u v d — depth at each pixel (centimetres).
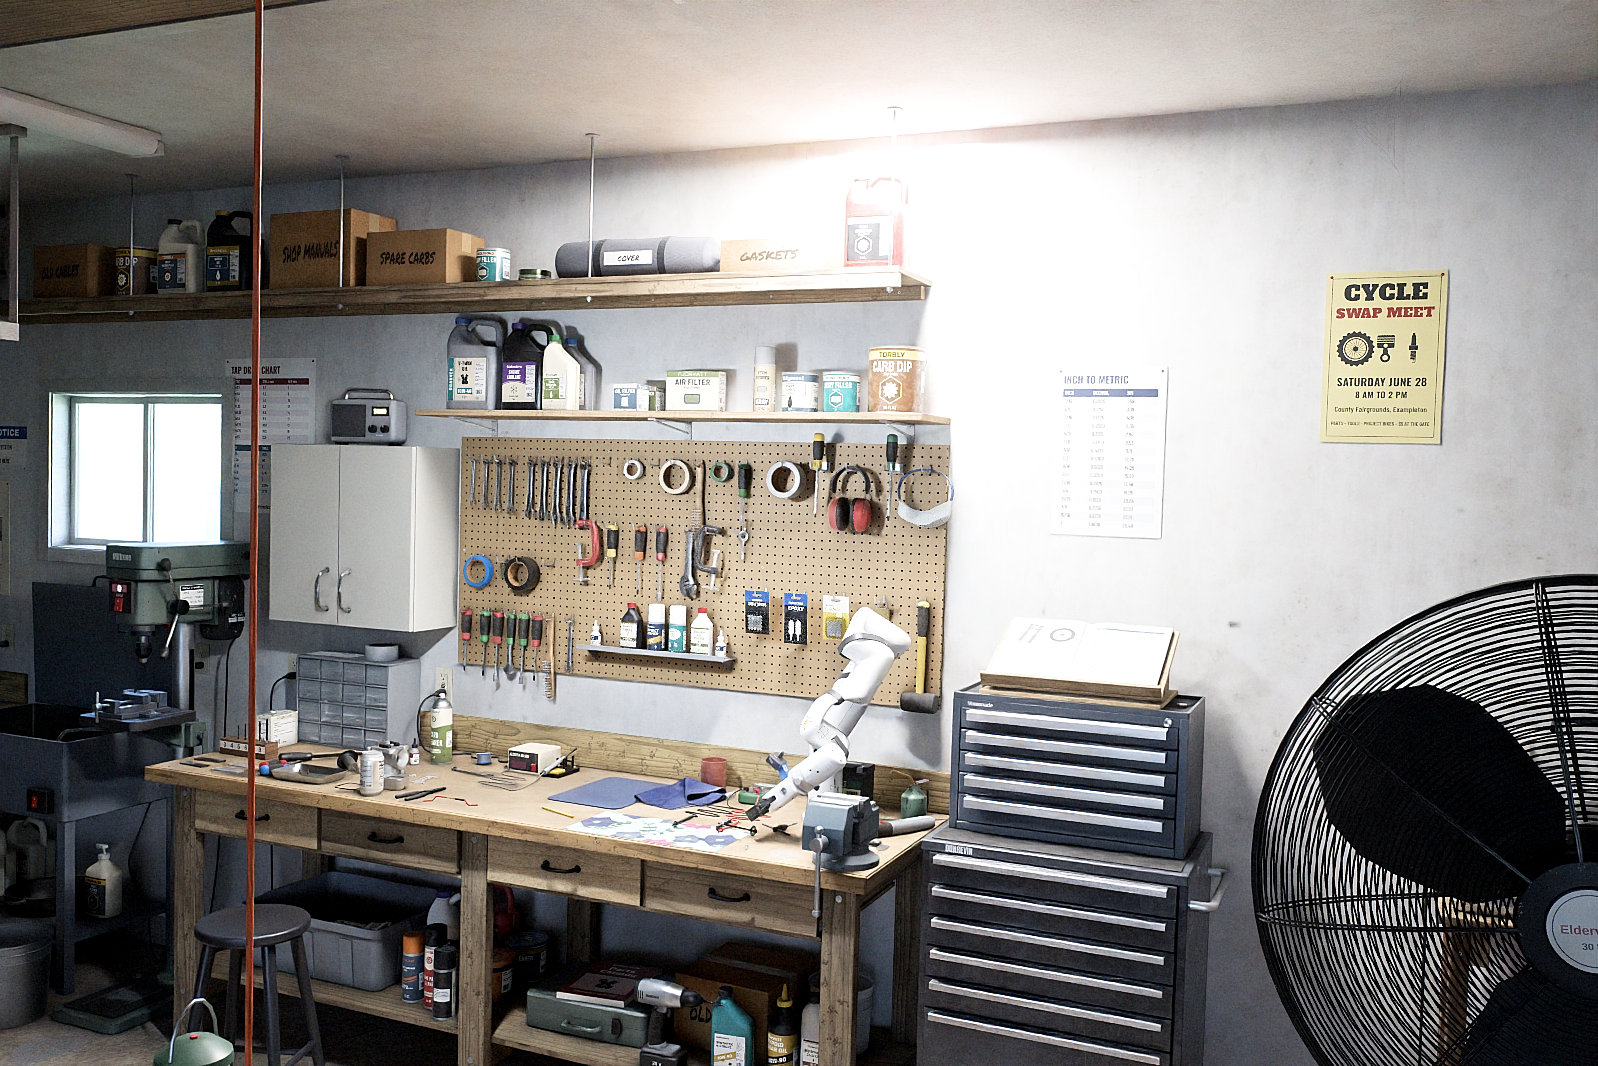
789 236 407.5
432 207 460.0
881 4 285.3
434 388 461.8
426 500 443.3
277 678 493.7
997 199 381.7
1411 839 178.1
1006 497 383.0
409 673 458.9
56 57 340.3
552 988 396.6
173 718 454.4
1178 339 363.0
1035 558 380.2
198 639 508.8
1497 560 333.9
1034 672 350.3
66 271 498.0
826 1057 339.9
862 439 399.9
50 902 489.8
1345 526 347.6
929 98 354.2
